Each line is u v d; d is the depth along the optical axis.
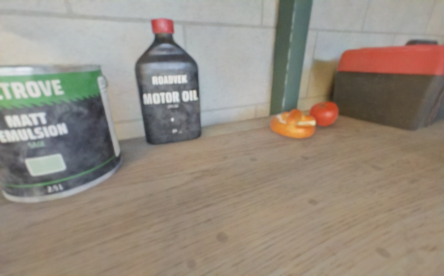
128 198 0.246
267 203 0.235
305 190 0.256
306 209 0.225
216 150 0.369
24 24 0.357
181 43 0.480
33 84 0.202
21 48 0.366
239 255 0.174
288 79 0.565
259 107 0.650
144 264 0.167
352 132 0.445
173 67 0.347
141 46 0.446
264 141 0.405
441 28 0.943
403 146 0.375
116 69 0.441
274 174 0.292
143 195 0.251
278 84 0.593
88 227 0.204
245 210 0.225
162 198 0.246
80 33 0.393
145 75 0.337
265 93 0.640
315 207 0.228
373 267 0.163
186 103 0.378
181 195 0.251
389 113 0.468
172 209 0.228
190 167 0.314
